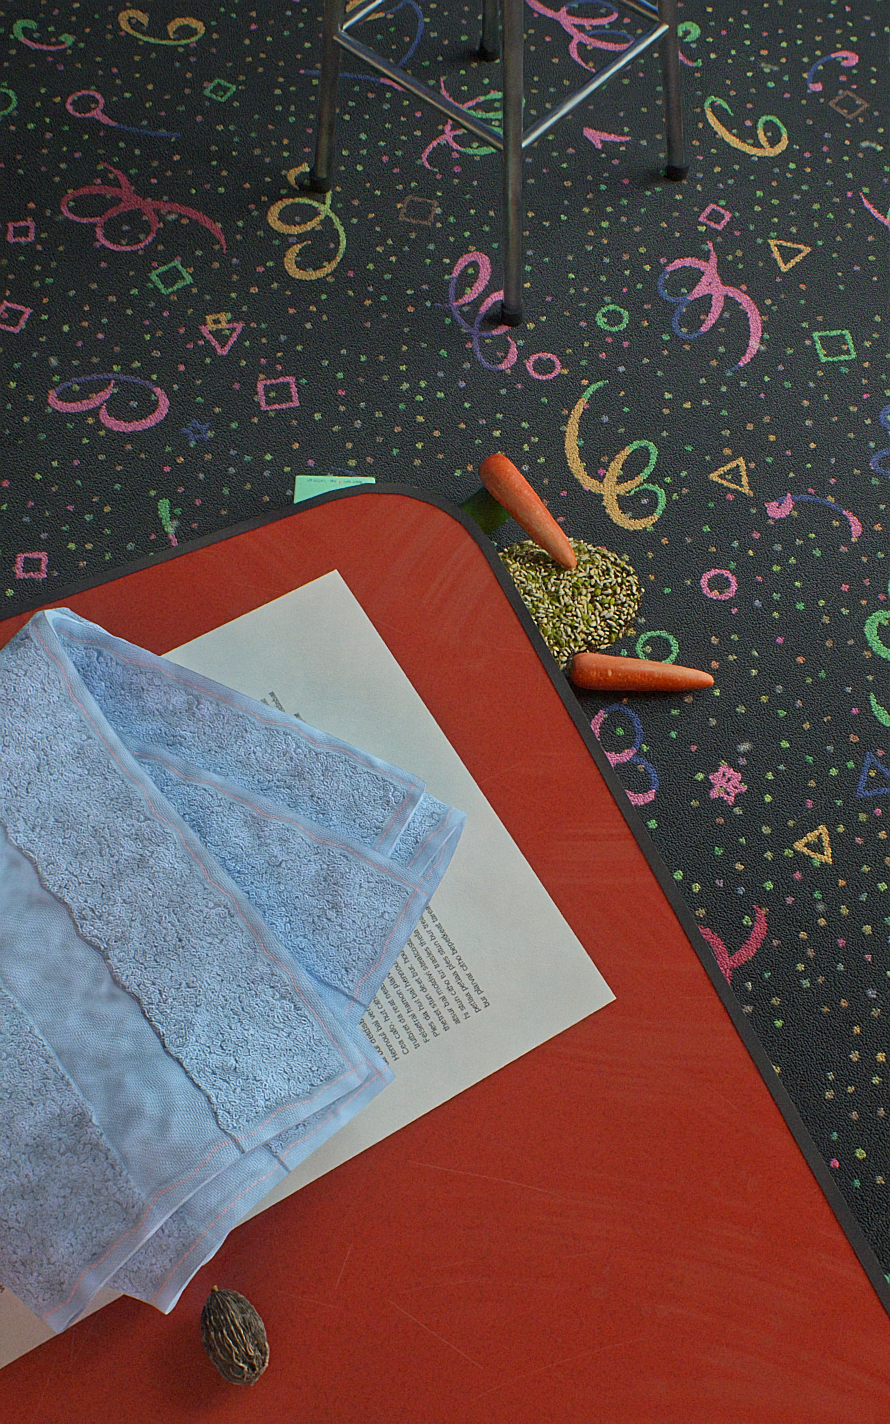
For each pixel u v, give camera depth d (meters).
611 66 1.336
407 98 1.601
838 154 1.575
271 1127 0.366
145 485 1.381
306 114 1.588
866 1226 1.107
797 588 1.344
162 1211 0.353
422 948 0.427
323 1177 0.400
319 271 1.495
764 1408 0.377
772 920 1.209
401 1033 0.416
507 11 1.175
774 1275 0.391
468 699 0.463
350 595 0.477
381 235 1.517
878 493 1.390
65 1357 0.380
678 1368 0.381
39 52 1.622
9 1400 0.376
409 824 0.428
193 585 0.479
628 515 1.375
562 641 1.279
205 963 0.394
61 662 0.413
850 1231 0.396
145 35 1.636
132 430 1.408
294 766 0.431
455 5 1.664
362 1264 0.391
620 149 1.574
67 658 0.414
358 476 1.389
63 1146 0.368
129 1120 0.364
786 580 1.348
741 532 1.369
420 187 1.546
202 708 0.436
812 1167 0.403
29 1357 0.380
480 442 1.408
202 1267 0.390
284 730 0.435
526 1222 0.396
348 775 0.431
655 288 1.492
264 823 0.419
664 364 1.451
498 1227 0.395
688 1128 0.407
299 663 0.466
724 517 1.376
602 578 1.325
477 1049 0.415
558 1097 0.410
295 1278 0.389
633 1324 0.385
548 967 0.425
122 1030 0.383
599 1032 0.418
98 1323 0.384
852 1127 1.138
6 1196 0.369
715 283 1.496
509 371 1.445
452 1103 0.409
